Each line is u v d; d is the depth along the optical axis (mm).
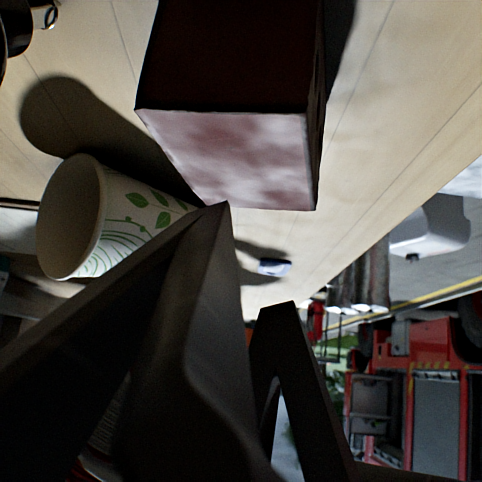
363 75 179
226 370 53
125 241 267
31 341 61
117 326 70
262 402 109
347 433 8937
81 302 69
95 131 249
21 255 640
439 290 4937
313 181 160
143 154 271
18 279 907
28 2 138
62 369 61
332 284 2019
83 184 305
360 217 340
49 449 58
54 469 59
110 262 269
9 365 56
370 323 8618
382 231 367
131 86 203
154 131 136
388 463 6470
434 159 240
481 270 3924
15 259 679
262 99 120
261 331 121
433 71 173
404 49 163
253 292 748
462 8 141
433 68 171
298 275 574
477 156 233
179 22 132
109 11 158
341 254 451
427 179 265
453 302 8322
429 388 5512
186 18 132
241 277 628
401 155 240
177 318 51
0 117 242
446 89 182
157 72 127
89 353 65
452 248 2152
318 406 104
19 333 970
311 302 5443
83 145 267
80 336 64
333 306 1977
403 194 290
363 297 1820
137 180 295
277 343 117
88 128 246
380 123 212
